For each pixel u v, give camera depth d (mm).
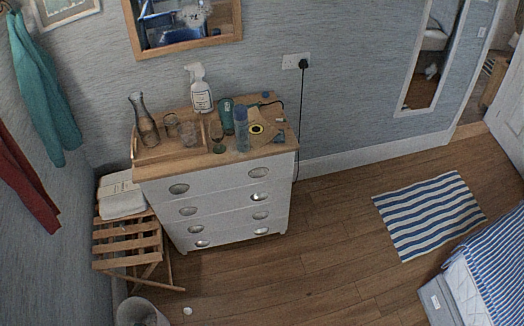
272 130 1299
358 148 2139
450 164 2278
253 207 1544
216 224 1581
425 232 1862
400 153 2319
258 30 1272
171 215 1417
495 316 887
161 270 1732
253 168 1308
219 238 1709
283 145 1263
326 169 2192
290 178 1435
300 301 1609
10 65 784
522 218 1164
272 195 1505
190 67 1219
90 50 1088
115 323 1304
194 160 1214
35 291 737
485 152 2370
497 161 2289
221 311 1570
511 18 3611
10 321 530
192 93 1322
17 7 775
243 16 1201
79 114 1307
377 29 1400
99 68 1170
